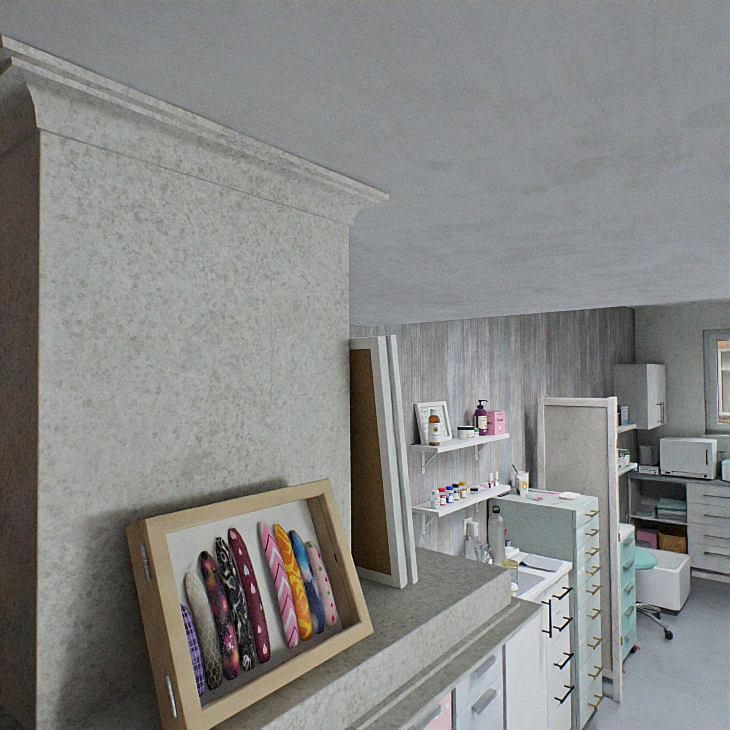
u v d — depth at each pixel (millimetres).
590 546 2887
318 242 564
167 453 428
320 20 310
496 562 2710
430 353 2639
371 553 617
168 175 434
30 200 372
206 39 327
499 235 795
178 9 300
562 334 4022
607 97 400
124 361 403
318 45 333
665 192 612
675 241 841
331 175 536
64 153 374
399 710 453
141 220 416
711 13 307
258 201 504
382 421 584
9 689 383
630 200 639
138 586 373
